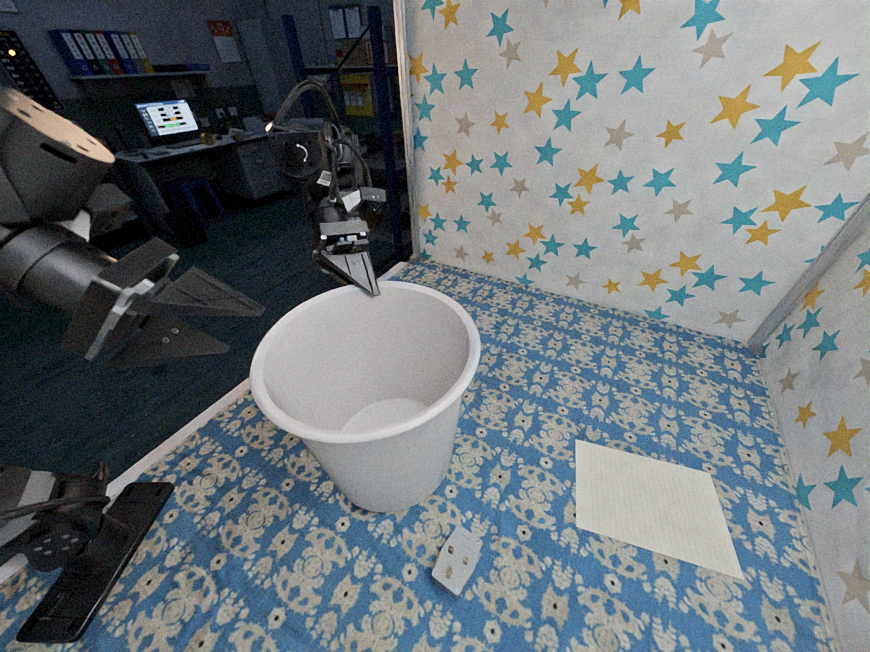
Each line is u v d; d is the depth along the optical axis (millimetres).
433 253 1078
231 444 585
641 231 740
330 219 472
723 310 749
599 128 670
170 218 3000
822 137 532
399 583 426
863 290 511
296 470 546
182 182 3406
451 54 725
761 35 504
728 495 504
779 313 683
